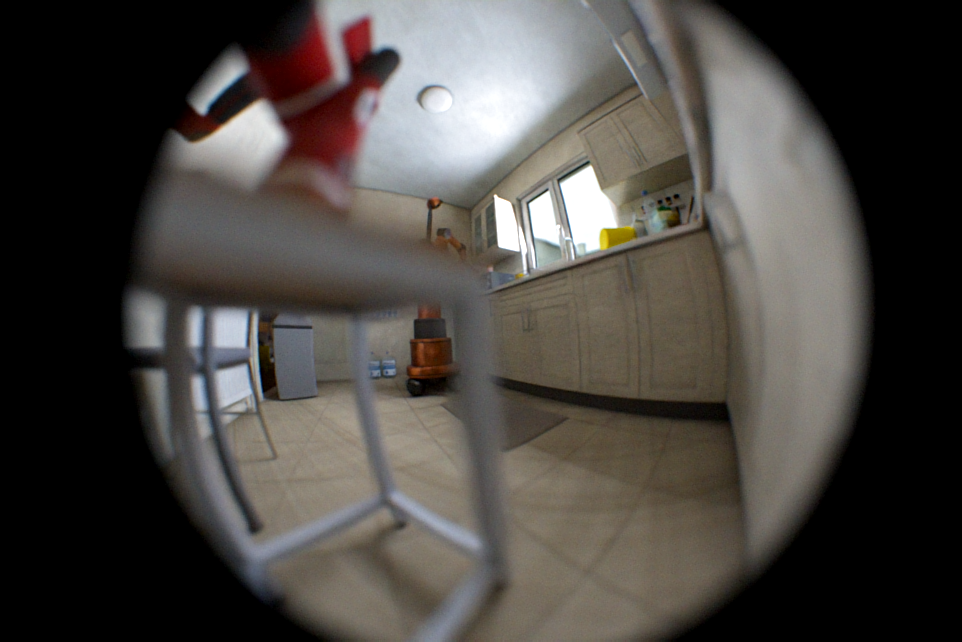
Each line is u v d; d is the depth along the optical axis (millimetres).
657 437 571
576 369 1108
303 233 67
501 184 2705
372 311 305
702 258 557
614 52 649
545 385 1298
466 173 2480
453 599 88
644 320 798
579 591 118
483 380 200
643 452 515
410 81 970
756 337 205
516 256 2440
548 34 614
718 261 497
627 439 637
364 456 591
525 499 426
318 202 72
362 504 247
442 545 253
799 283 67
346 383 1753
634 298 841
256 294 168
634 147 907
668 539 156
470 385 198
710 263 528
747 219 167
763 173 78
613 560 164
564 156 1757
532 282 1421
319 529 140
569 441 740
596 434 750
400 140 1670
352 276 99
